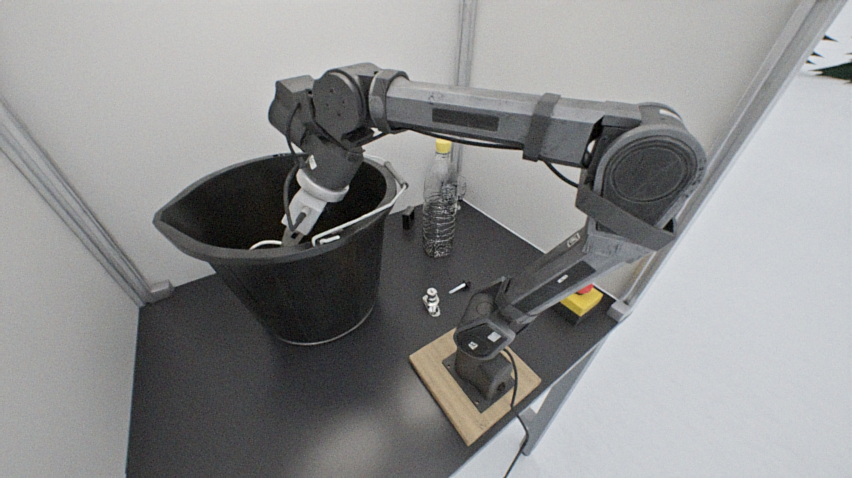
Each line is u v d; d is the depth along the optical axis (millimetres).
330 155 348
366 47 633
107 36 430
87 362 407
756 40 378
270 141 619
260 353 534
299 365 517
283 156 581
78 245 493
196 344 546
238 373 504
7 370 297
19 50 394
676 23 432
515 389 444
